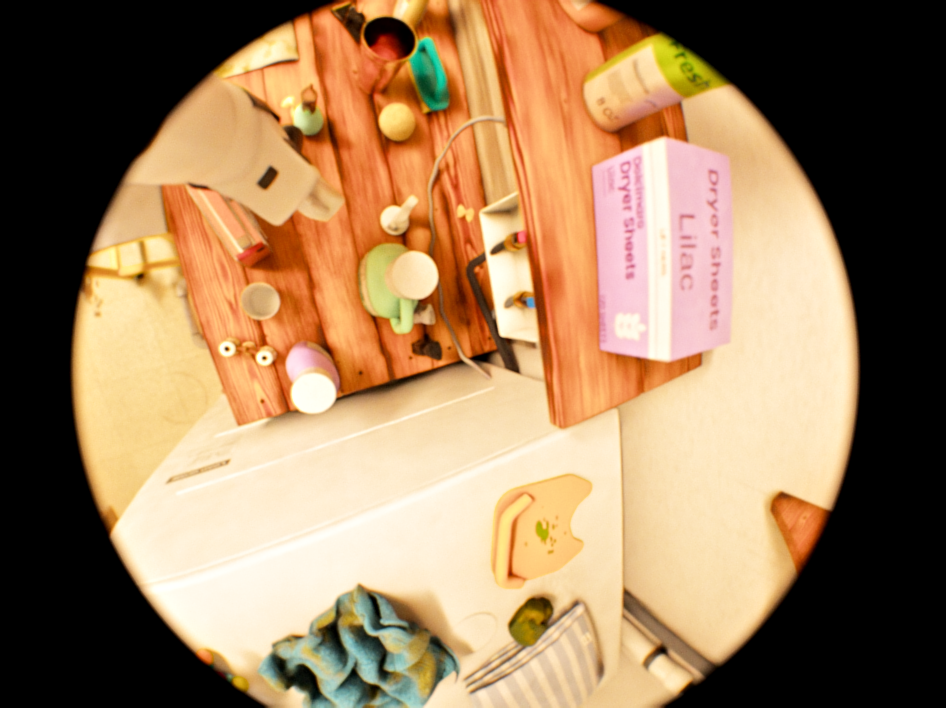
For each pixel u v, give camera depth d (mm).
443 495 381
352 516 351
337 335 661
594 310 319
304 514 369
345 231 632
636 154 246
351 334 671
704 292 267
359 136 608
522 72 247
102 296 1089
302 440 580
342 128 593
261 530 351
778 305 313
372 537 354
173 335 1235
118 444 1197
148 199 617
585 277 308
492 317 713
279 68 523
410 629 361
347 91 581
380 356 703
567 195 284
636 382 362
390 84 608
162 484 497
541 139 265
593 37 267
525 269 676
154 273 1166
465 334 773
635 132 304
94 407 1132
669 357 261
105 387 1146
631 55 218
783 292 305
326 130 582
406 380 821
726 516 430
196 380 1299
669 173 228
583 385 330
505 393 613
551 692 494
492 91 599
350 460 477
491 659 463
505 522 398
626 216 270
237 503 412
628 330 294
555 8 246
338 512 364
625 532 644
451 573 406
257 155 254
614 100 250
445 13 615
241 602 307
